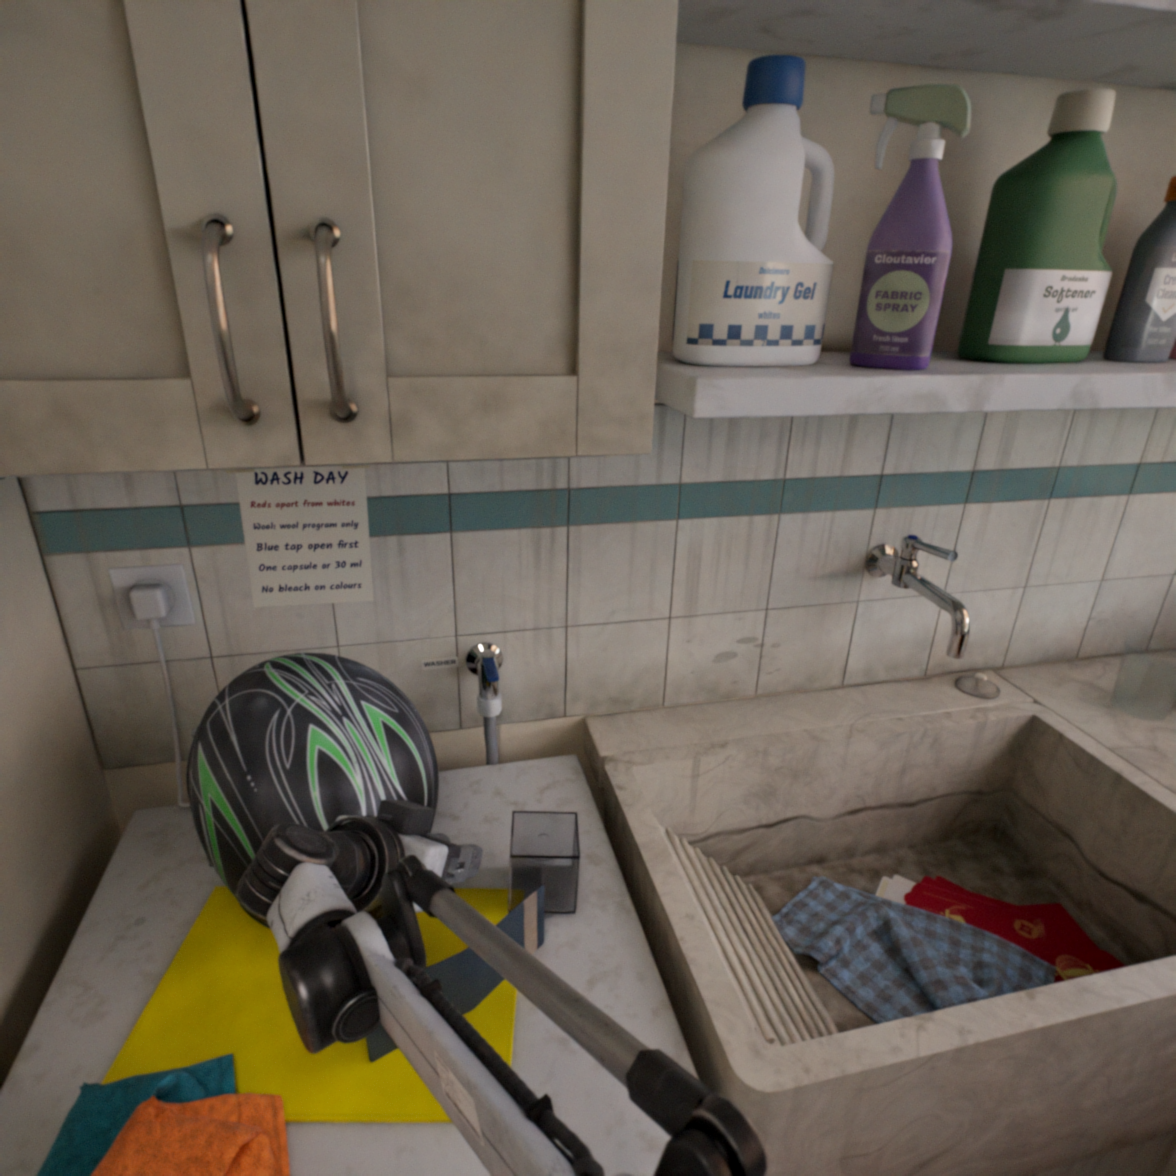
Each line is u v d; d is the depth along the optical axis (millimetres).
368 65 510
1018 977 988
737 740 1078
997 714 1157
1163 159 995
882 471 1077
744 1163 219
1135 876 1010
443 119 532
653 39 536
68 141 488
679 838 1036
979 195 955
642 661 1108
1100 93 795
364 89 515
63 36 468
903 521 1119
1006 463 1121
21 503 827
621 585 1049
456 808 973
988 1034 666
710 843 1104
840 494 1074
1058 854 1131
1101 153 815
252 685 756
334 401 547
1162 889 974
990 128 925
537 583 1017
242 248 528
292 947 409
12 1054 734
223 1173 532
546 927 800
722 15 714
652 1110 248
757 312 771
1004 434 1100
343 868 509
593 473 973
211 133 498
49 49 469
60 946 841
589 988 734
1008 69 874
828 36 769
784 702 1176
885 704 1177
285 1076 643
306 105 504
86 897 912
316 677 764
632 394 636
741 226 736
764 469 1030
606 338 612
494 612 1019
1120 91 945
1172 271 887
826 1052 648
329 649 984
